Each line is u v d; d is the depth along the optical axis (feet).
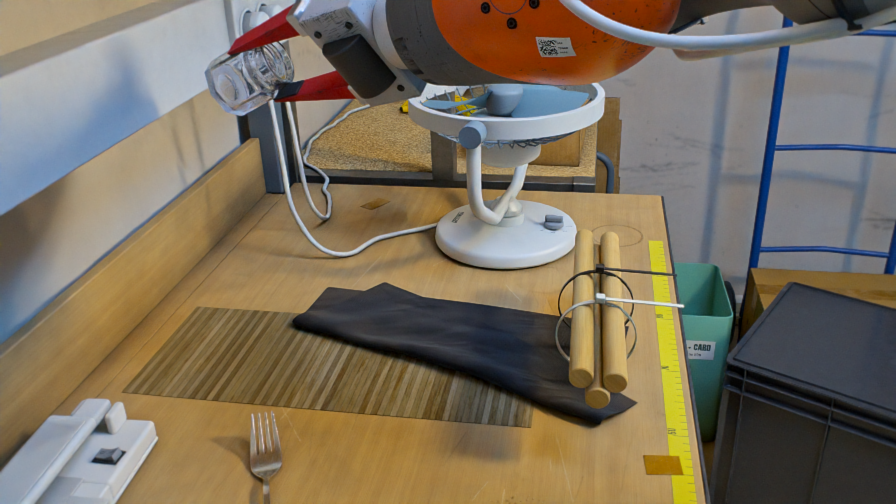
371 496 2.157
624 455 2.271
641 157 7.599
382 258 3.428
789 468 5.213
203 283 3.276
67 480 2.114
